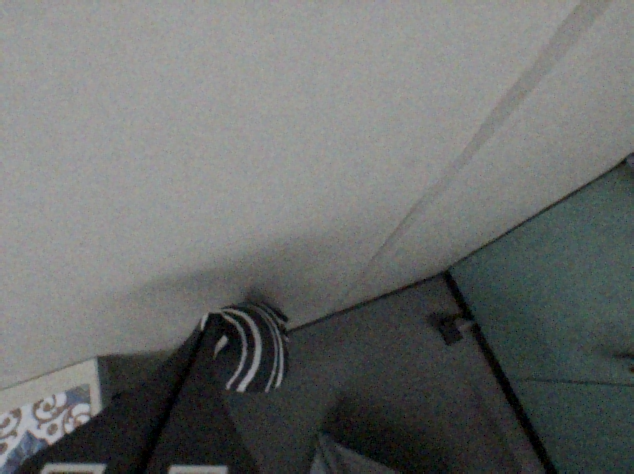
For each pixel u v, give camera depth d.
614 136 0.394
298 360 1.147
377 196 0.290
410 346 1.204
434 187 0.317
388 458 1.053
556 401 0.855
